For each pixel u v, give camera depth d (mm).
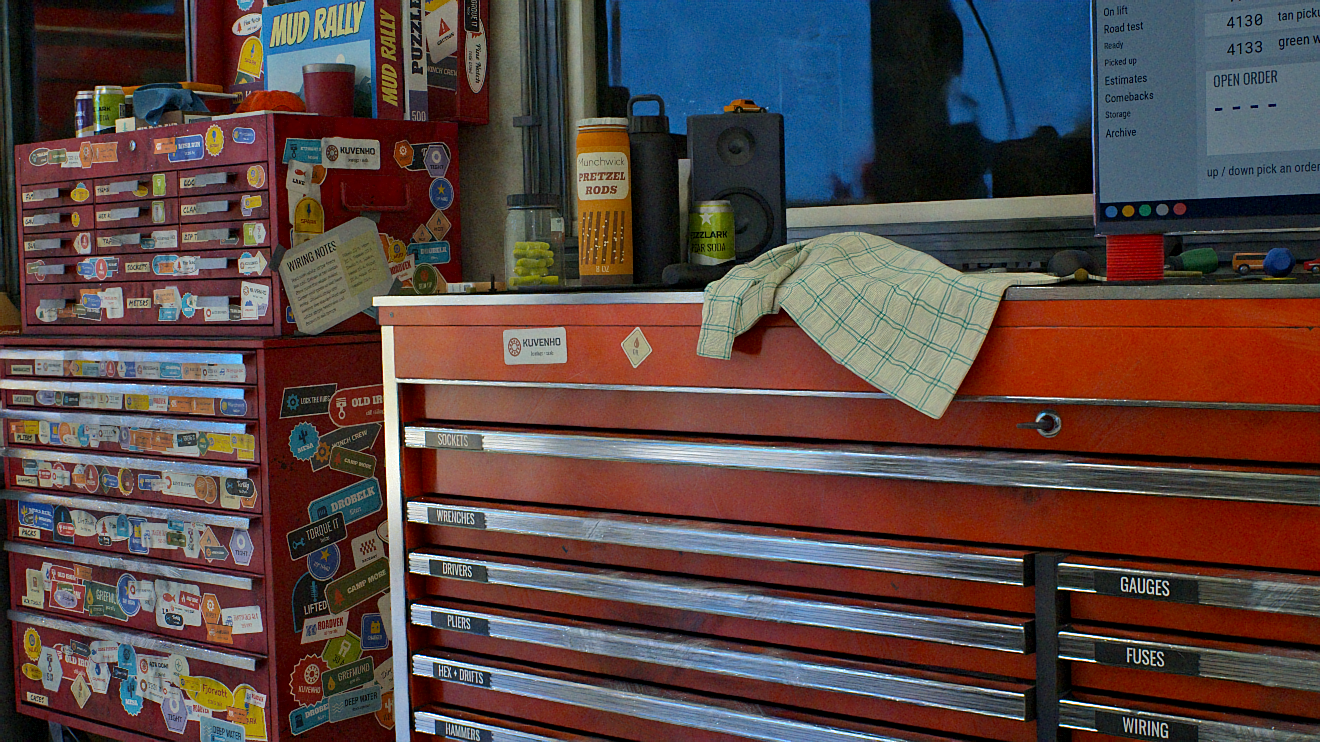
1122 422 1828
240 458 3424
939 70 5776
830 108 5341
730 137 2802
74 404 3789
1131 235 1818
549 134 3721
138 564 3622
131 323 3724
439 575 2470
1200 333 1734
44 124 5525
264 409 3368
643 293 2189
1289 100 2310
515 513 2368
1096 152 2491
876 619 2009
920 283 1934
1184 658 1772
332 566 3487
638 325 2202
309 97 3606
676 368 2163
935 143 5765
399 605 2524
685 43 4852
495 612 2419
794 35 5208
